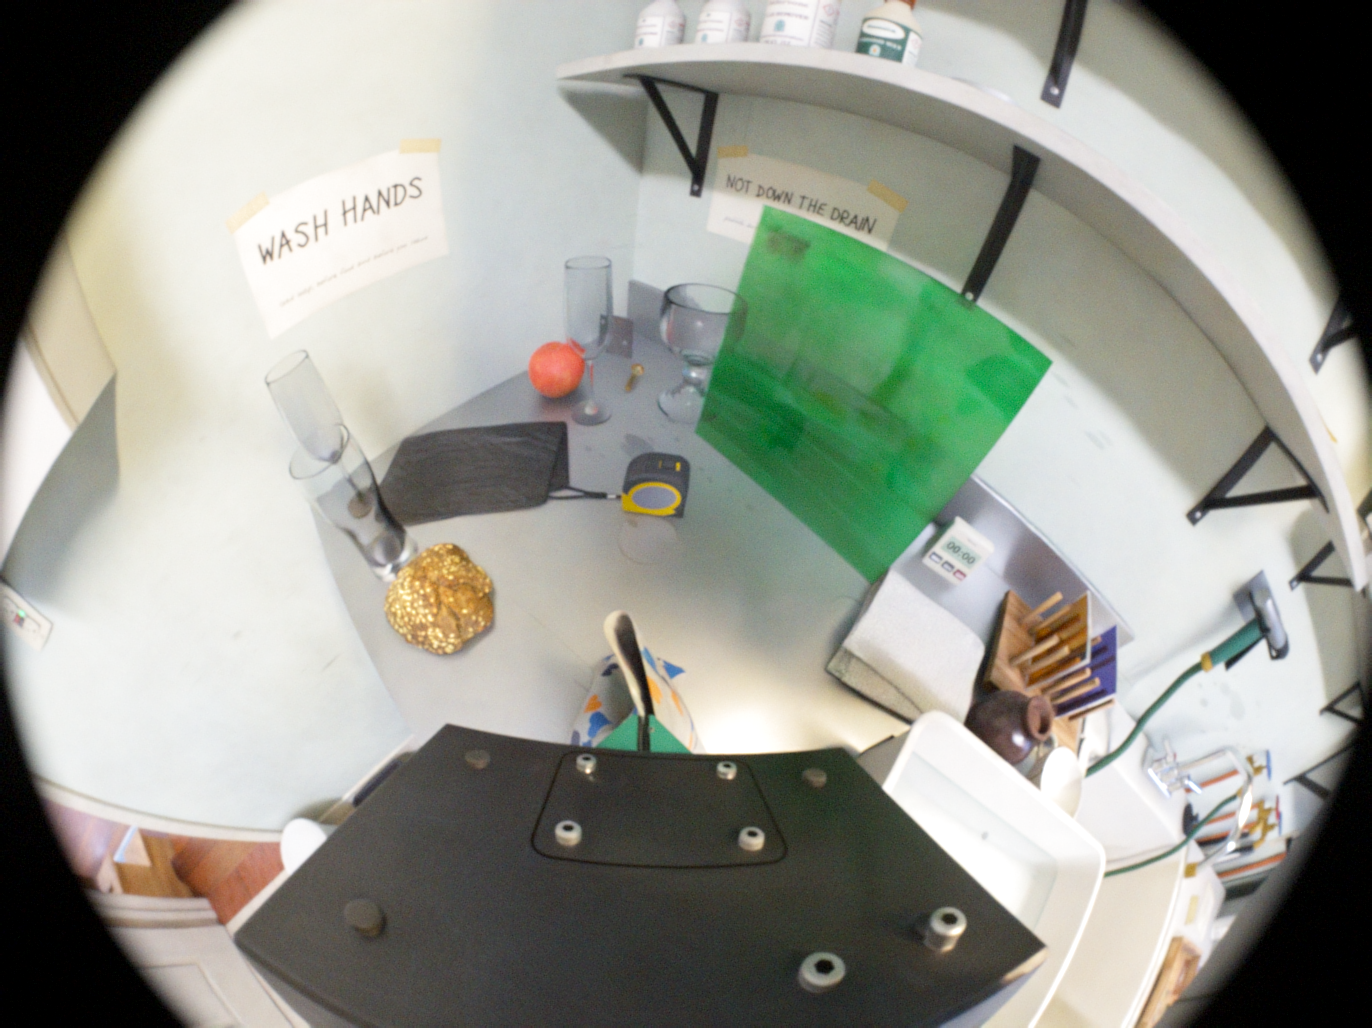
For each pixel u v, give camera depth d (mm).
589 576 385
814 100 234
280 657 418
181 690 227
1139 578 291
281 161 109
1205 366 127
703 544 426
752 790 80
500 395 530
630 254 570
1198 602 214
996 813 230
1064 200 151
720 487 476
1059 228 189
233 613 311
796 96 236
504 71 200
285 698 450
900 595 394
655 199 476
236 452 248
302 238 189
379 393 393
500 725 291
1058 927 128
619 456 484
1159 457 219
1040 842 202
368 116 145
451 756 75
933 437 305
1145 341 179
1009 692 302
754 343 397
